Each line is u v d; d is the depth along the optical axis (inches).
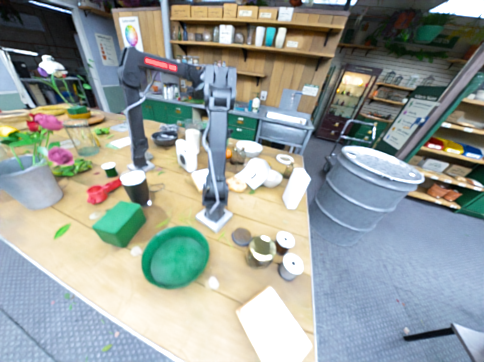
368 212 48.53
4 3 121.83
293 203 23.19
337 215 55.18
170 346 10.56
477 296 47.58
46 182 18.02
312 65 76.24
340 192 52.19
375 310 42.52
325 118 159.16
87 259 14.62
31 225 16.66
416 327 39.64
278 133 81.18
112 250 15.69
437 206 90.36
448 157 85.29
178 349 10.48
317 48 71.86
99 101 157.48
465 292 48.44
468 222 80.51
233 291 14.00
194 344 10.80
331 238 60.45
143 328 11.16
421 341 37.17
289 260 15.00
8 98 91.43
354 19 122.98
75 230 16.93
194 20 76.74
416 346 36.30
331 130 163.63
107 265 14.45
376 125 141.63
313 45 71.75
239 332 11.63
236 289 14.16
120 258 15.15
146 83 104.95
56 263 13.91
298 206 24.56
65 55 216.77
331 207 56.51
